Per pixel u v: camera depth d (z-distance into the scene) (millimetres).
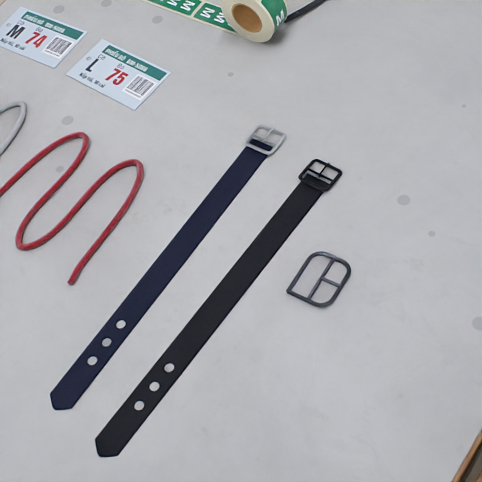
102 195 849
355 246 778
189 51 938
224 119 879
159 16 974
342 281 756
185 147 867
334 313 745
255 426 700
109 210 838
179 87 912
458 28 902
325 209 804
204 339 748
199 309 764
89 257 807
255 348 738
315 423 695
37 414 733
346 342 729
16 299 798
